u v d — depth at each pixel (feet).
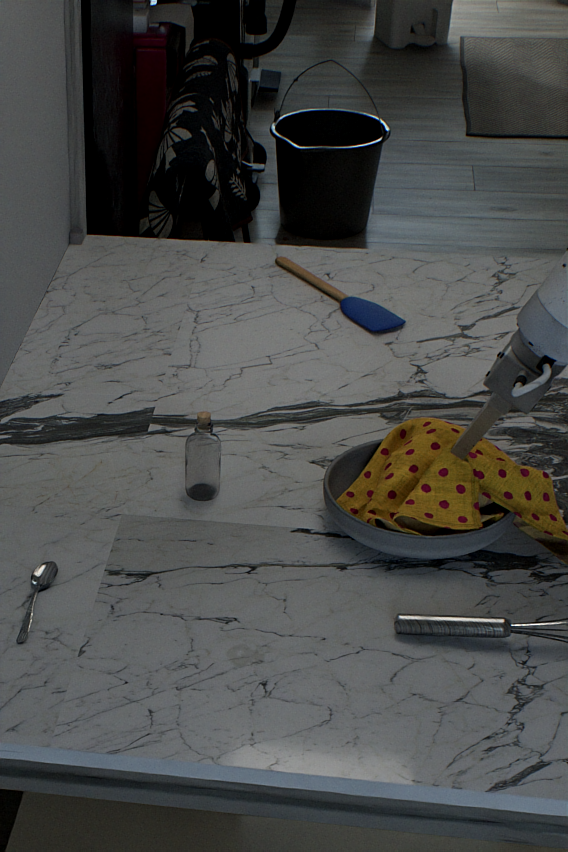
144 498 5.849
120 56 10.835
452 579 5.398
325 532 5.644
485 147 15.108
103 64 10.102
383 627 5.189
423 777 4.606
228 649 5.110
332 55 17.435
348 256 7.536
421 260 7.483
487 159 14.858
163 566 5.494
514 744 4.715
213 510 5.774
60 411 6.385
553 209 13.876
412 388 6.483
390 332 6.890
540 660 5.034
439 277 7.329
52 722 4.836
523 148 15.068
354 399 6.418
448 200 14.083
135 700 4.913
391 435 5.833
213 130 9.724
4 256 6.413
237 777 4.685
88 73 9.676
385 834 6.620
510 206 13.947
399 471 5.604
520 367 5.104
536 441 6.124
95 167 10.091
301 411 6.348
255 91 16.271
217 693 4.933
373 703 4.879
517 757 4.668
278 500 5.820
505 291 7.197
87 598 5.350
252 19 13.182
